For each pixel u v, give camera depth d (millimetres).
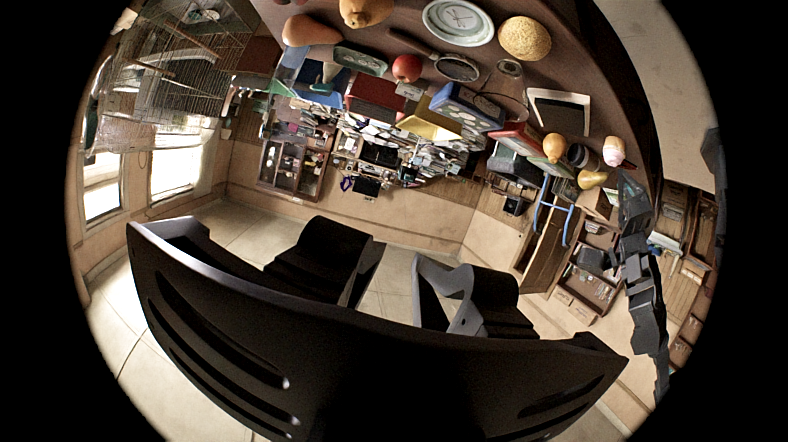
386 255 4085
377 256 101
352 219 4419
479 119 453
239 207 3614
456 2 159
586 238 2032
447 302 2964
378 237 4635
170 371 391
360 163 3743
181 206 2127
